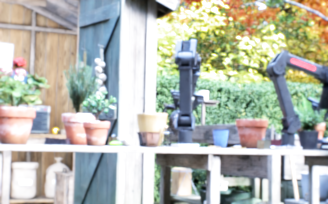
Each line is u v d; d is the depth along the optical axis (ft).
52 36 21.726
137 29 16.043
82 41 15.084
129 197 15.666
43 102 21.452
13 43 21.170
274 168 15.222
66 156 21.654
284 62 8.872
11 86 7.431
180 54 8.300
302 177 13.930
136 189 15.754
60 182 18.578
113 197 13.457
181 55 8.288
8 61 21.061
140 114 9.190
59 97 21.688
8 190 18.944
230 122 26.017
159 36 31.961
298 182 24.507
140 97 15.957
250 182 25.136
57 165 20.153
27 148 7.207
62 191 18.293
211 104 19.074
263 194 18.992
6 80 7.884
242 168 17.143
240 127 9.367
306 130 9.199
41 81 7.487
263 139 8.718
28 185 19.529
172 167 24.775
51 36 21.712
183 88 8.326
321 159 10.577
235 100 26.339
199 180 24.950
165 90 24.700
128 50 15.907
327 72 9.031
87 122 7.780
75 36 22.058
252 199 17.974
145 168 15.825
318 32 79.559
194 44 8.364
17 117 7.411
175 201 21.701
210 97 25.584
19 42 21.254
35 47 21.463
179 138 8.298
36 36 21.501
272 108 27.046
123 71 15.817
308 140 9.044
